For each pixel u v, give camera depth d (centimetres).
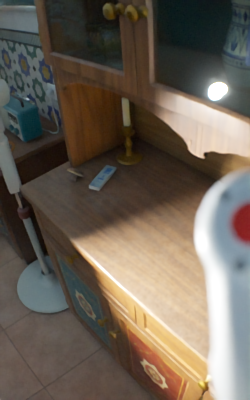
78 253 99.8
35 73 166.6
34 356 152.0
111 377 142.7
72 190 104.3
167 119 65.4
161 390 111.6
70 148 107.8
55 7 72.1
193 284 75.8
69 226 92.7
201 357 62.4
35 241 158.5
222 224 18.3
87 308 130.3
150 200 98.3
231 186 18.8
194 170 107.5
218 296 17.8
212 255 18.3
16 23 155.6
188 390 86.1
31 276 184.6
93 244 87.2
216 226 18.5
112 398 134.8
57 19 74.2
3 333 162.0
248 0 48.1
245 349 15.5
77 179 108.3
